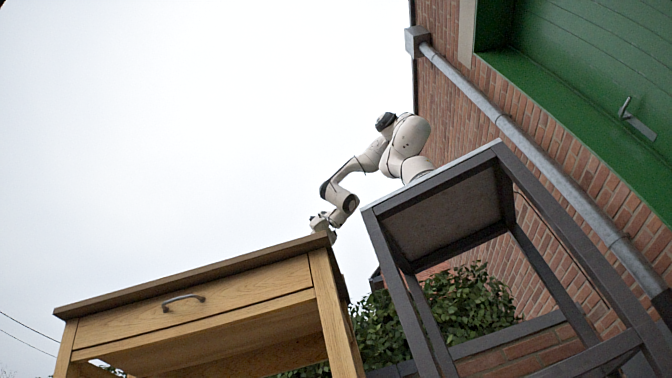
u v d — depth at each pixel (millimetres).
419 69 3118
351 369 821
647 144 1303
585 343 775
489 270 2880
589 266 569
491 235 1057
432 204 930
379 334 1614
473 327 1626
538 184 704
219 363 1295
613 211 1328
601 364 481
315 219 1507
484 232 1071
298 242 1052
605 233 1281
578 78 1602
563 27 1577
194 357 1201
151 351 1103
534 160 1634
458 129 2678
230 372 1263
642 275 1129
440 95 2827
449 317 1585
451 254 1086
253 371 1252
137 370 1195
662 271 1128
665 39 1045
